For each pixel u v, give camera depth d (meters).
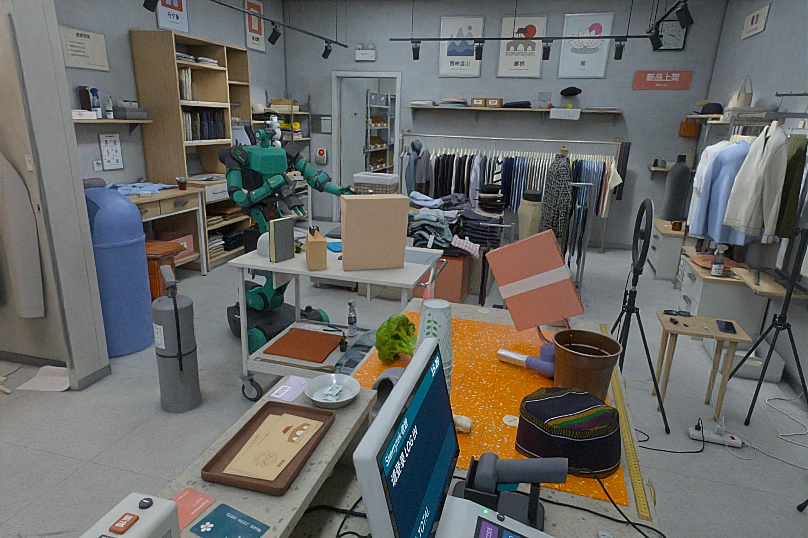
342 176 7.703
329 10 6.990
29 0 2.499
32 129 2.583
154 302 2.683
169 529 0.549
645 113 6.269
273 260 2.705
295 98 7.453
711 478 2.451
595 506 0.966
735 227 3.553
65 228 2.792
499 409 1.264
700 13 5.868
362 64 7.056
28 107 2.554
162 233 5.068
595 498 0.984
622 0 6.035
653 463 2.535
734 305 3.855
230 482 0.733
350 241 2.544
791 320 3.443
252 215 3.478
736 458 2.605
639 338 3.979
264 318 3.659
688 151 6.251
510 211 6.615
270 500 0.714
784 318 2.882
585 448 1.016
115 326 3.353
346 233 2.521
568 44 6.295
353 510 0.932
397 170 7.298
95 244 3.179
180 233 5.009
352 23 6.950
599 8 6.117
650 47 6.079
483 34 6.534
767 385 3.345
